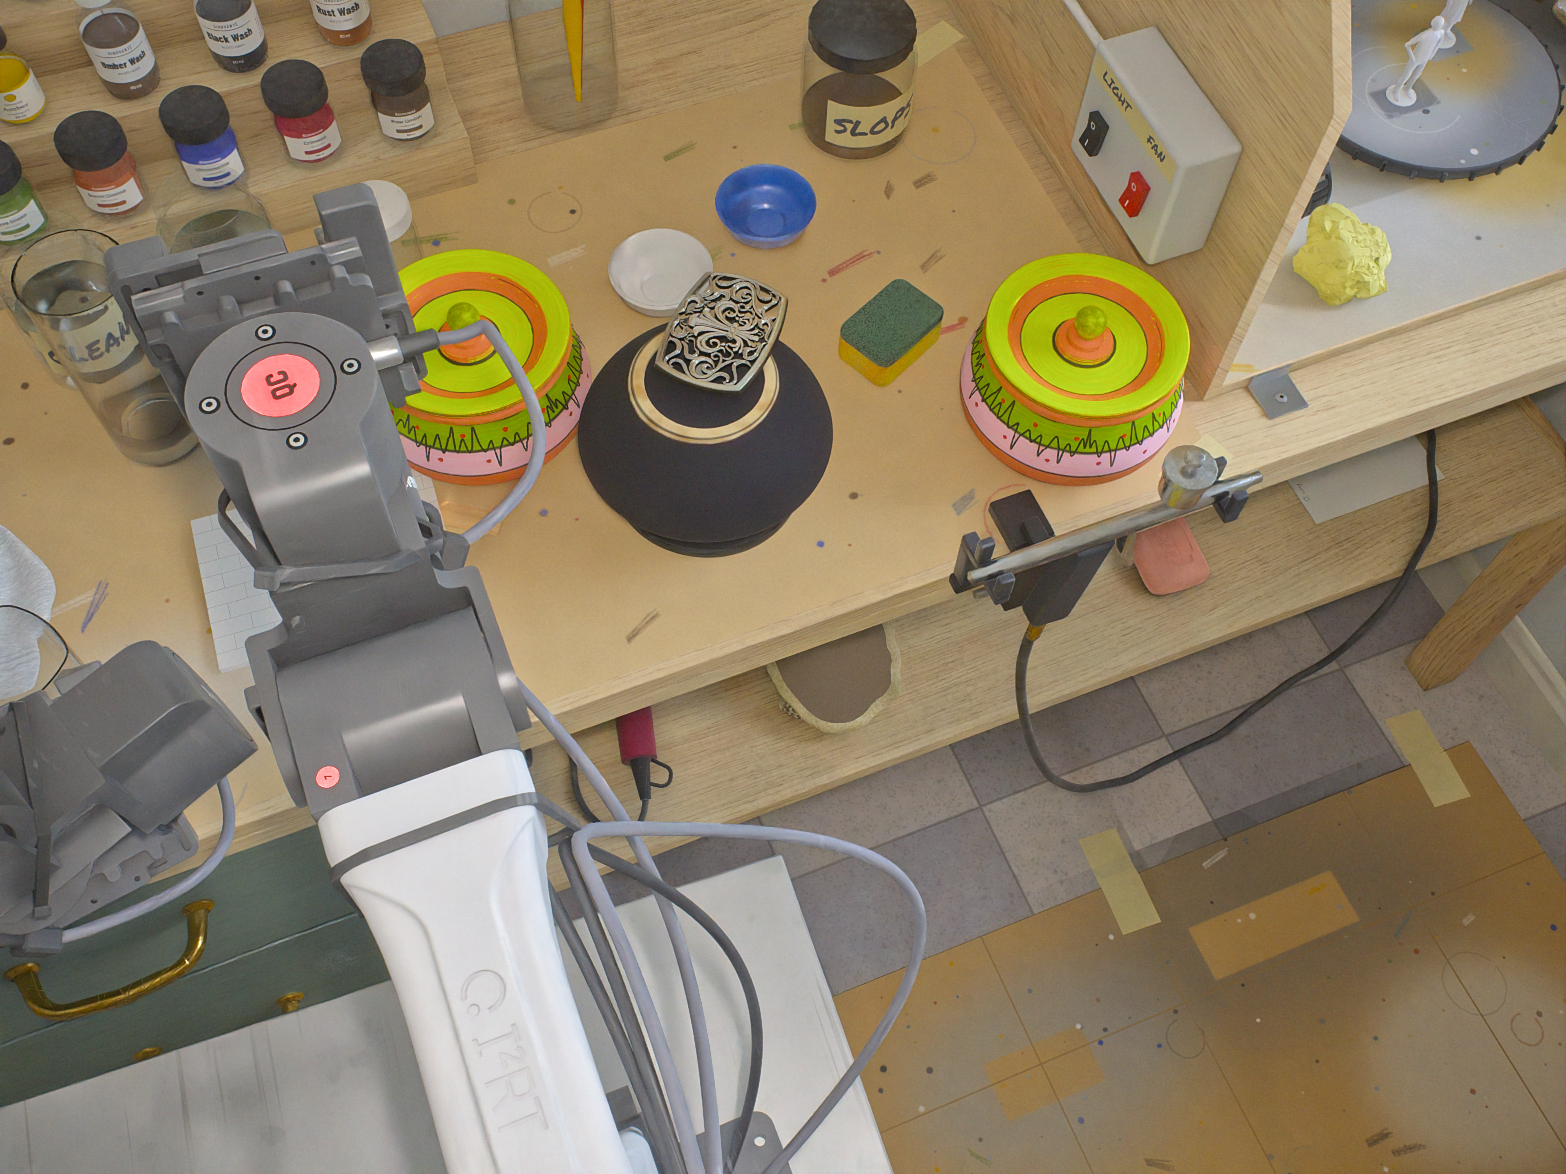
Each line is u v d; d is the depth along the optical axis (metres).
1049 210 1.137
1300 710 1.919
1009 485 1.021
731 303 0.943
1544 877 1.820
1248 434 1.047
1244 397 1.061
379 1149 0.837
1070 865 1.815
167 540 0.984
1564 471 1.572
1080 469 0.978
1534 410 1.630
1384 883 1.811
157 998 1.133
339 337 0.483
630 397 0.919
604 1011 0.507
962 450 1.034
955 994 1.734
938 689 1.436
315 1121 0.843
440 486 1.009
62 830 0.598
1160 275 1.057
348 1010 0.872
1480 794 1.868
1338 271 1.061
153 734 0.602
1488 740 1.907
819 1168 0.838
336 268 0.561
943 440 1.037
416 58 1.047
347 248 0.563
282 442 0.464
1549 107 1.149
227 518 0.496
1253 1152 1.663
